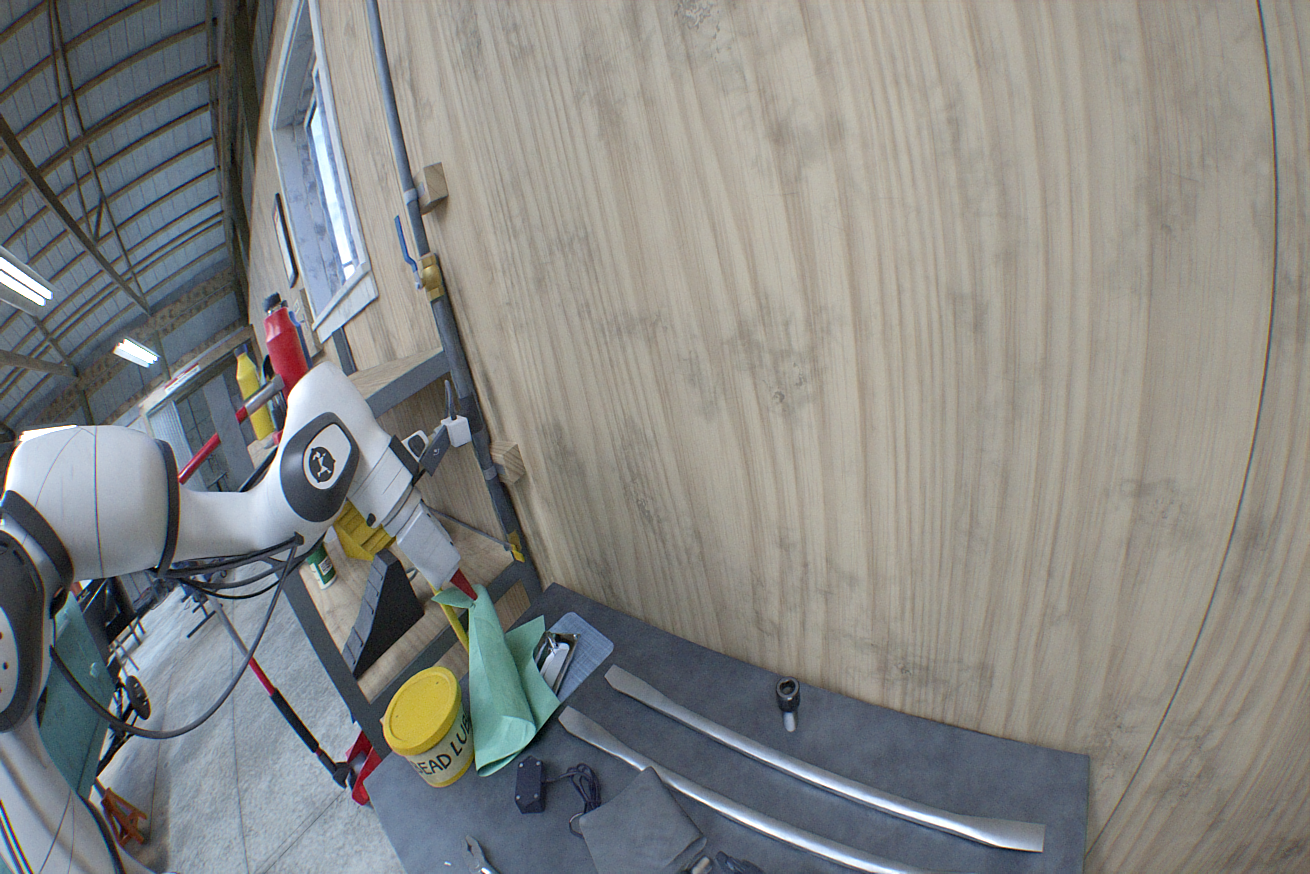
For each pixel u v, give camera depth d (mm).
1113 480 267
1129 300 218
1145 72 148
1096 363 253
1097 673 319
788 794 470
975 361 324
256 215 2143
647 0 363
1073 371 269
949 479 375
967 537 381
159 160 3208
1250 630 176
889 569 452
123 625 1970
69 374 3143
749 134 369
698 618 691
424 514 528
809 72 315
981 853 330
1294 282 95
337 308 1287
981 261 292
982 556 377
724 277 445
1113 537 279
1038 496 321
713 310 469
